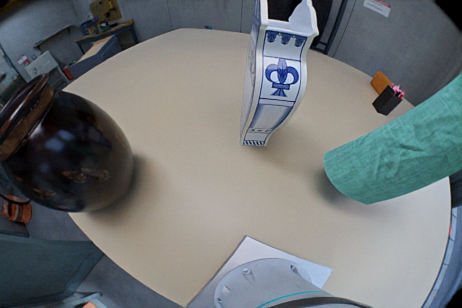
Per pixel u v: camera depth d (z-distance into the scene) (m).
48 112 0.096
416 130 0.079
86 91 0.481
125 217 0.261
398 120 0.102
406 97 0.794
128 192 0.286
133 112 0.394
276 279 0.143
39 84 0.075
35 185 0.095
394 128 0.106
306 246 0.232
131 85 0.465
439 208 0.211
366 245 0.216
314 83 0.465
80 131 0.128
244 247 0.223
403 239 0.201
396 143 0.104
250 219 0.263
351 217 0.251
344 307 0.052
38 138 0.089
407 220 0.224
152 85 0.455
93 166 0.145
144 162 0.318
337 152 0.197
